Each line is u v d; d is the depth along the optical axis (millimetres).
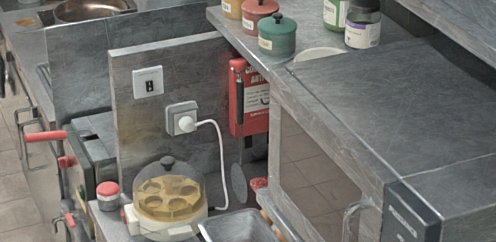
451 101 1538
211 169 2603
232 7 2243
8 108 4117
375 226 1385
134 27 2800
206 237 2181
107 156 2655
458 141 1428
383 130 1456
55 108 2821
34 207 3968
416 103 1532
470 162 1376
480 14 1399
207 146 2559
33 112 3070
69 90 2812
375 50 1705
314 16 2275
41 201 3513
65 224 3059
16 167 4238
